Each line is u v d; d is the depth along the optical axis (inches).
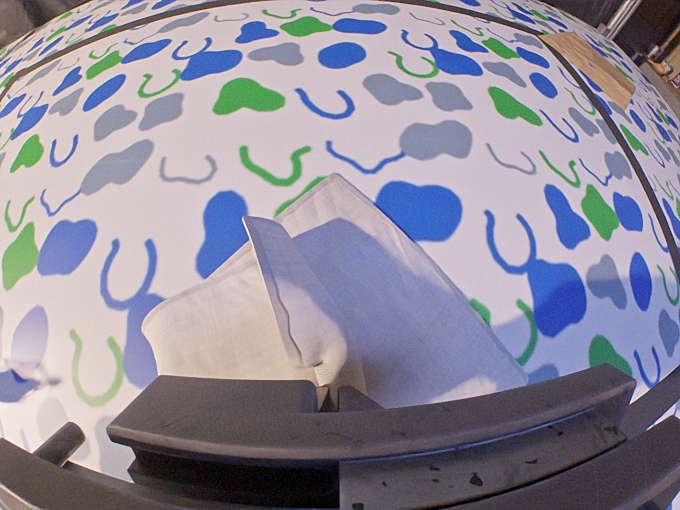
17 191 5.84
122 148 6.53
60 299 4.98
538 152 7.68
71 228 5.60
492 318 5.70
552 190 7.17
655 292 6.41
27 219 5.56
